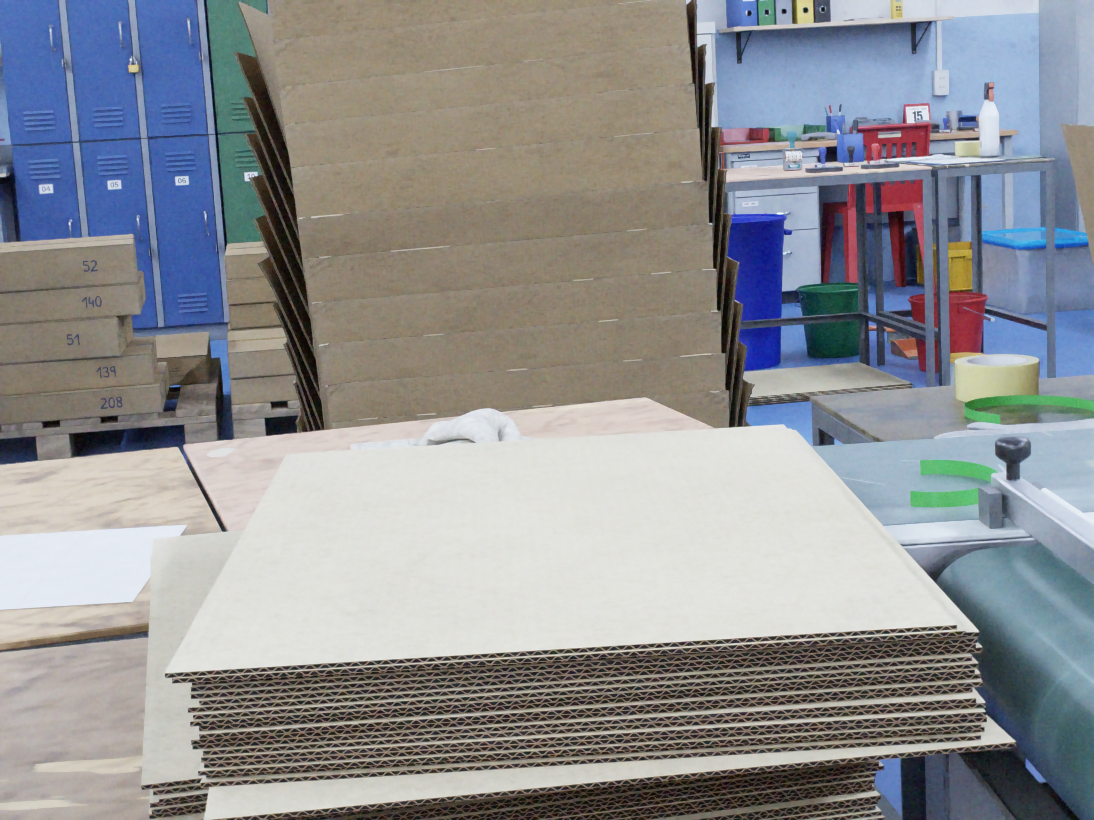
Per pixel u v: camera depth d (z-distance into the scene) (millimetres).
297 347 3464
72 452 5865
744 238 6829
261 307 6454
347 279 3288
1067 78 9205
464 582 1081
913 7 9374
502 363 3344
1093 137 2364
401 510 1277
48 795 1212
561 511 1247
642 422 2408
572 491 1307
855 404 2452
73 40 8337
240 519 1979
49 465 2339
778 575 1060
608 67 3254
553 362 3351
